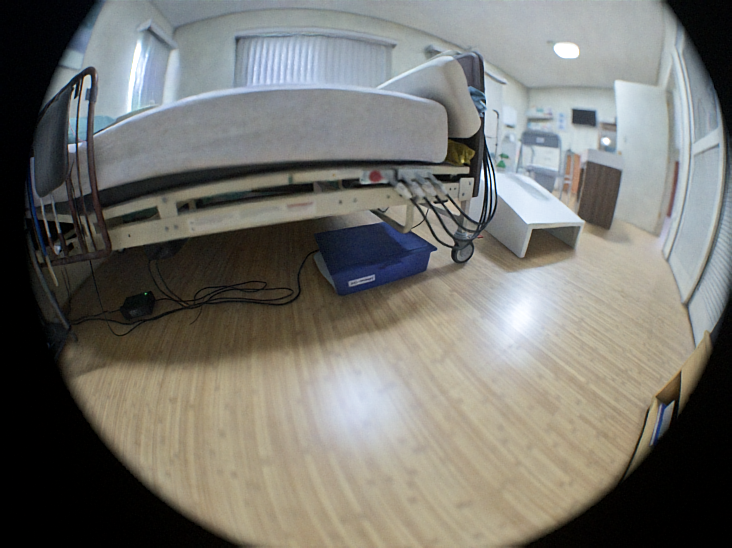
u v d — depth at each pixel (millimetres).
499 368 376
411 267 787
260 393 301
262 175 419
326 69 1881
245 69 1492
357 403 323
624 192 1385
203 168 316
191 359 310
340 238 865
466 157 655
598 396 162
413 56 2270
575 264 776
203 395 231
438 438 233
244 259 862
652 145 802
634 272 549
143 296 381
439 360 434
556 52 1629
